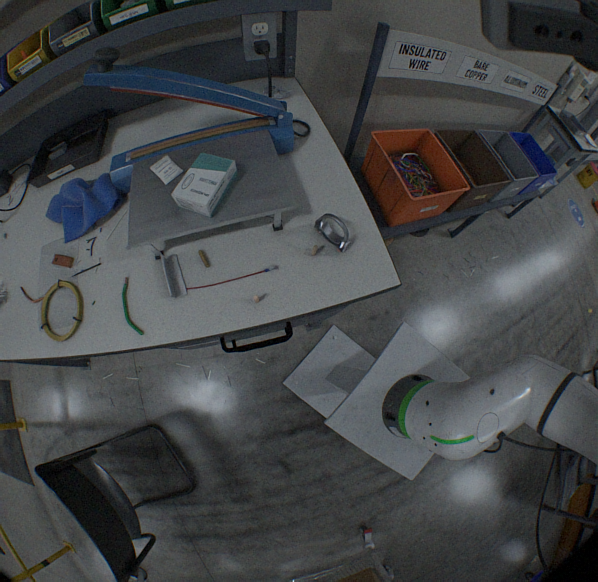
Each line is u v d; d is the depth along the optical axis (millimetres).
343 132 1121
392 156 1104
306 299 437
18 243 485
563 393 177
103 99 592
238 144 483
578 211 1641
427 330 1256
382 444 420
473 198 995
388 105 995
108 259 467
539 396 217
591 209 1676
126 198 528
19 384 1039
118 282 447
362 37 663
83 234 492
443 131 1016
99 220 506
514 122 1176
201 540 742
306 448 1026
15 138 525
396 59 688
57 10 298
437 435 259
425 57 677
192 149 481
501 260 1415
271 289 444
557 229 1530
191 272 457
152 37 518
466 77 761
